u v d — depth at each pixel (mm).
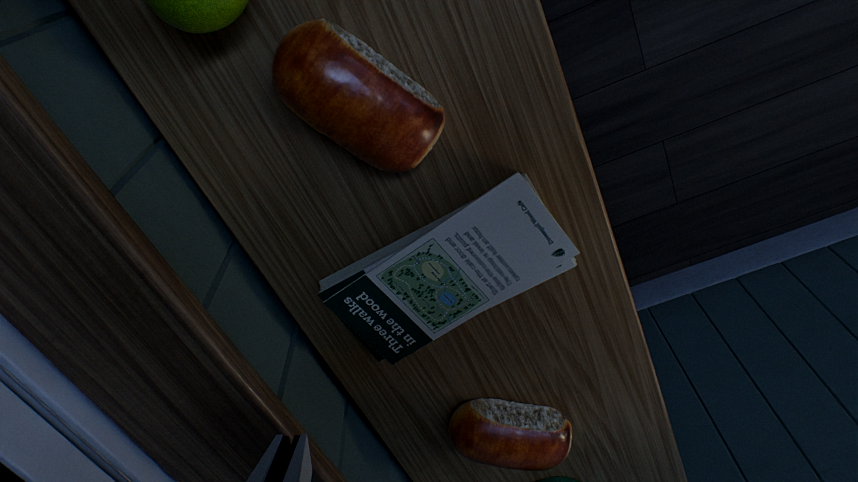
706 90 1262
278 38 423
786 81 1253
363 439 635
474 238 489
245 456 406
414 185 488
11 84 274
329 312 558
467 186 490
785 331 1234
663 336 1370
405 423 643
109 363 357
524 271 508
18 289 326
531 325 572
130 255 316
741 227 1451
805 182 1386
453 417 612
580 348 590
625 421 650
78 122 387
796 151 1342
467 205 473
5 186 292
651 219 1433
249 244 516
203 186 485
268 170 478
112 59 428
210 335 354
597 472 698
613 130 1308
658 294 1480
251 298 520
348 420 617
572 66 1229
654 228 1447
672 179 1376
